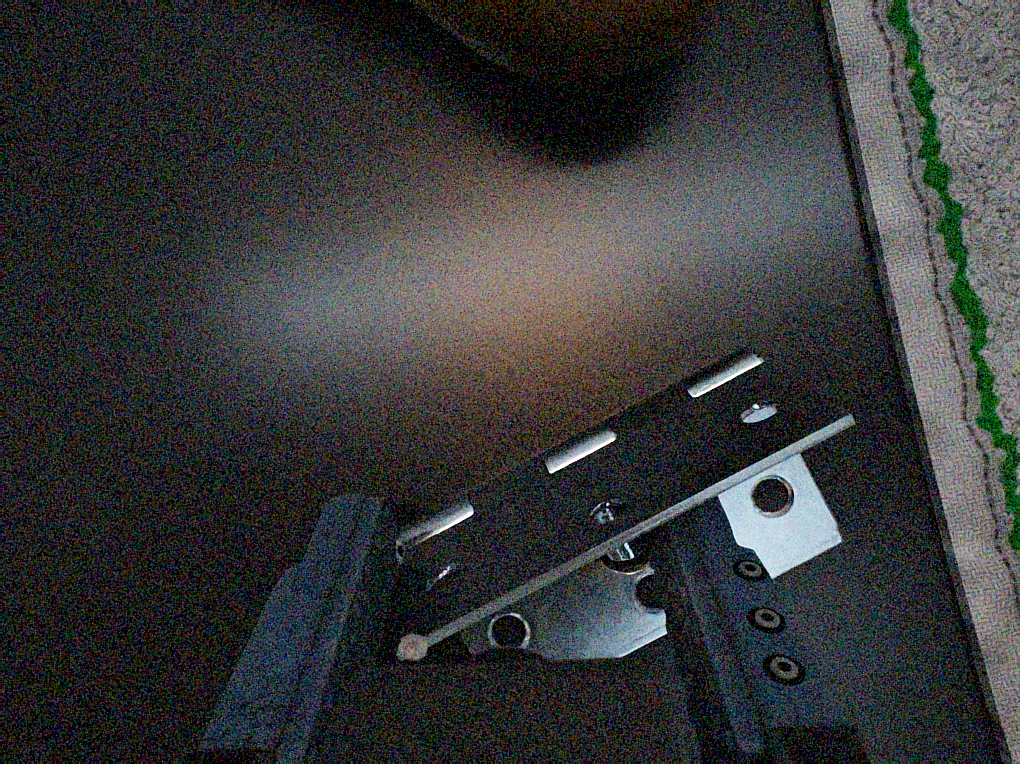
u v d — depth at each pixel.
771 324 0.151
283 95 0.158
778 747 0.079
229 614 0.155
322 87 0.157
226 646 0.155
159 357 0.157
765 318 0.151
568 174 0.154
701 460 0.118
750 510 0.148
